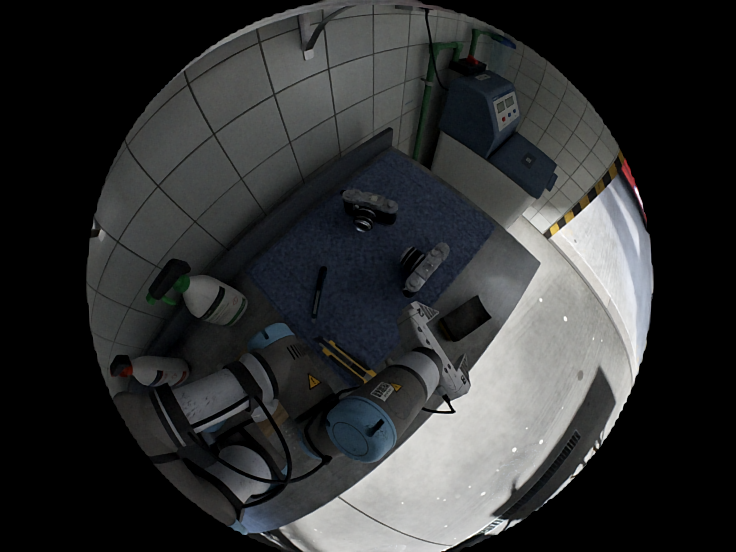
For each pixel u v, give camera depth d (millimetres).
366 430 169
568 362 1315
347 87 498
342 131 625
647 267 1545
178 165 330
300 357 268
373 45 414
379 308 546
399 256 584
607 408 1123
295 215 612
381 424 179
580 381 1259
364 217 547
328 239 600
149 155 251
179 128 272
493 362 1349
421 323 343
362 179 657
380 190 644
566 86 563
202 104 273
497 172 822
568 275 1515
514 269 577
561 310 1434
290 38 272
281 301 553
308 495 412
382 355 515
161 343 467
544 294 1473
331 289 561
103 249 246
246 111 366
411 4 117
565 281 1500
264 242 588
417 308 375
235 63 248
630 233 1683
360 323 537
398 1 105
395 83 595
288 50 300
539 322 1414
